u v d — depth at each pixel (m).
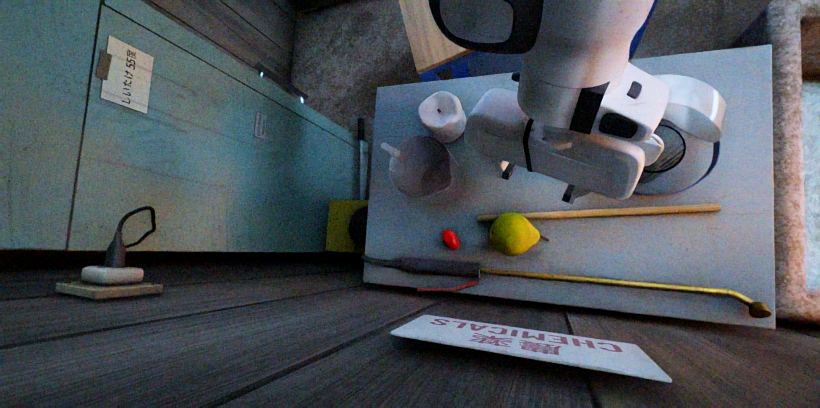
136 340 0.304
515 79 0.384
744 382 0.296
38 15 0.589
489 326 0.365
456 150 0.685
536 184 0.626
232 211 0.967
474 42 0.323
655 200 0.560
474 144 0.474
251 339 0.329
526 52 0.323
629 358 0.282
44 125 0.600
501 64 1.280
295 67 1.945
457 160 0.682
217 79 0.910
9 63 0.559
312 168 1.292
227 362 0.266
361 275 1.022
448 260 0.654
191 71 0.843
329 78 1.855
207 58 0.882
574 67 0.304
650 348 0.392
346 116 1.795
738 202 0.522
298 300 0.552
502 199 0.645
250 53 1.690
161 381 0.225
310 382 0.243
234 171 0.969
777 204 0.590
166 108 0.791
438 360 0.307
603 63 0.300
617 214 0.569
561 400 0.228
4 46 0.553
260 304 0.500
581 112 0.329
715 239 0.528
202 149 0.877
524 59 0.341
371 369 0.275
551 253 0.607
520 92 0.366
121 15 0.702
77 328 0.323
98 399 0.197
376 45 1.771
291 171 1.186
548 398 0.240
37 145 0.593
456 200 0.676
